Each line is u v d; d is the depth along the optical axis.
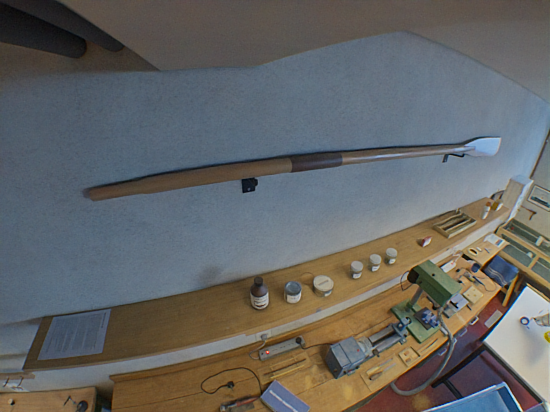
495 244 1.786
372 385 0.918
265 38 0.203
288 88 0.551
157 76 0.433
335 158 0.655
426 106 0.749
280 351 1.094
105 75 0.389
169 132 0.502
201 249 0.700
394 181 0.880
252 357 1.086
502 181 1.476
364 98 0.641
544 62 0.447
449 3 0.077
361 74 0.598
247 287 0.796
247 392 0.926
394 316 1.280
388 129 0.735
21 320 0.560
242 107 0.536
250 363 1.065
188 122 0.507
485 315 1.927
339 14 0.123
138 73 0.414
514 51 0.464
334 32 0.170
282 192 0.704
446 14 0.091
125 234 0.580
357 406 1.198
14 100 0.325
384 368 0.989
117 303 0.683
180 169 0.555
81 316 0.623
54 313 0.603
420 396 1.371
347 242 0.957
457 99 0.796
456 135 0.907
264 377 0.991
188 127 0.513
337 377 0.944
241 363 1.063
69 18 0.172
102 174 0.484
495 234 2.057
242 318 0.679
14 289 0.504
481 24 0.367
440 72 0.693
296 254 0.871
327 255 0.949
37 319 0.585
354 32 0.164
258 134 0.586
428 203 1.081
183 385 0.935
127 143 0.476
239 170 0.569
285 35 0.190
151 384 0.917
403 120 0.740
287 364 1.053
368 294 1.331
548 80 0.633
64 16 0.162
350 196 0.823
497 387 0.619
